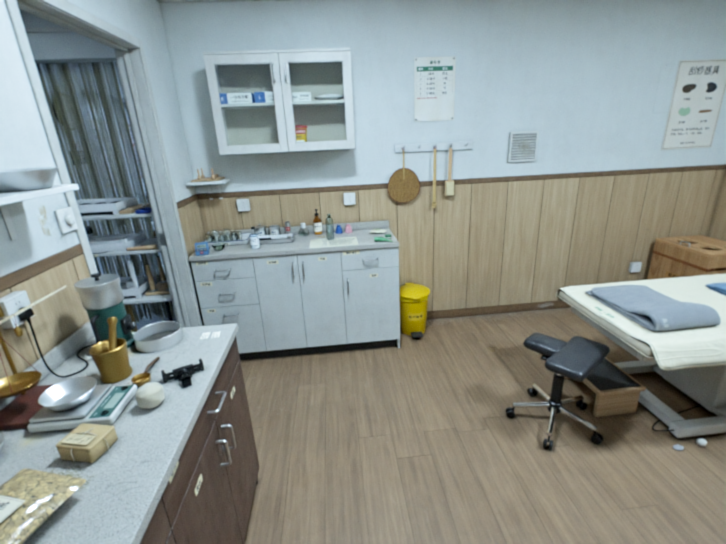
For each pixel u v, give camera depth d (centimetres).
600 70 282.9
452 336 307.3
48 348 128.8
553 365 185.0
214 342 141.5
